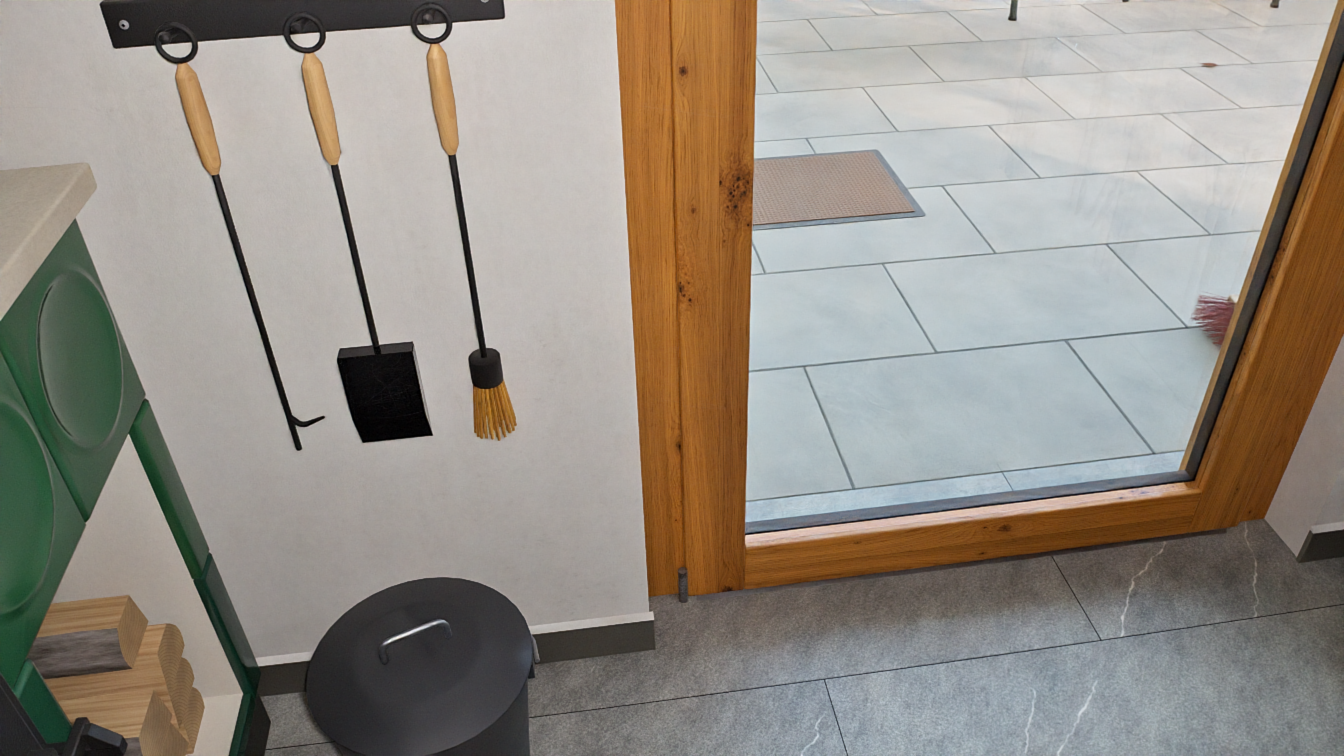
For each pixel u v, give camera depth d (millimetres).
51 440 933
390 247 1147
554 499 1402
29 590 864
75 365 1015
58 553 923
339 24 987
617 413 1330
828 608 1663
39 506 904
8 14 947
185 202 1082
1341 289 1513
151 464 1156
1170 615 1632
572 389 1297
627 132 1213
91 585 1245
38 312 926
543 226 1159
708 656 1590
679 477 1544
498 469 1357
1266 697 1500
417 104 1057
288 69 1017
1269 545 1751
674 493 1562
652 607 1673
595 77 1067
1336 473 1614
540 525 1426
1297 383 1615
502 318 1222
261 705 1468
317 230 1123
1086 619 1631
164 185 1068
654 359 1411
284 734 1487
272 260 1136
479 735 1183
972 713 1494
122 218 1082
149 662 1224
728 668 1571
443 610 1289
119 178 1056
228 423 1254
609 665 1580
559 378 1285
